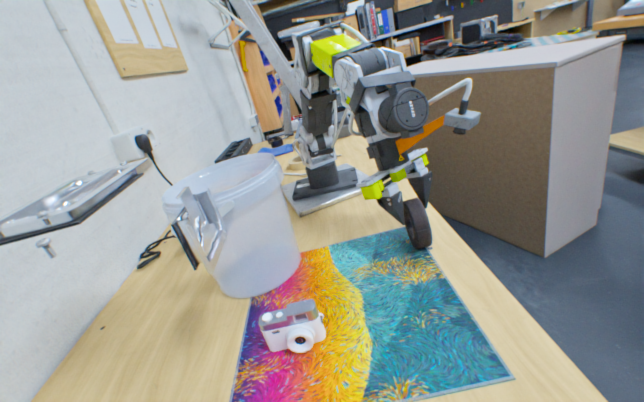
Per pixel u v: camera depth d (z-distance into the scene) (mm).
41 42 673
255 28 1506
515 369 335
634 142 1880
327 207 795
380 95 466
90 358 518
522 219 1572
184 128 1286
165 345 501
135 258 793
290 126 2110
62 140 662
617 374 1027
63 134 669
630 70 3935
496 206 1684
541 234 1510
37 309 523
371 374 369
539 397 307
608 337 1138
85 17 840
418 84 1841
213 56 2001
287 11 4884
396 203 504
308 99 685
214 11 2346
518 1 5080
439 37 5010
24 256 524
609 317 1202
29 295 516
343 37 562
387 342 402
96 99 796
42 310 531
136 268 761
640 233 1535
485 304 418
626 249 1470
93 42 846
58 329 550
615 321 1183
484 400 316
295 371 398
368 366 379
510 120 1423
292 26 4983
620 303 1241
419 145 2046
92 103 782
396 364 373
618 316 1197
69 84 722
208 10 2174
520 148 1433
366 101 456
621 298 1259
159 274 707
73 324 580
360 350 402
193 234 328
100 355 519
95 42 855
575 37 2418
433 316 420
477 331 384
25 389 476
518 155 1455
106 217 731
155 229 909
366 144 1187
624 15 1731
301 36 569
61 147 655
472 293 439
